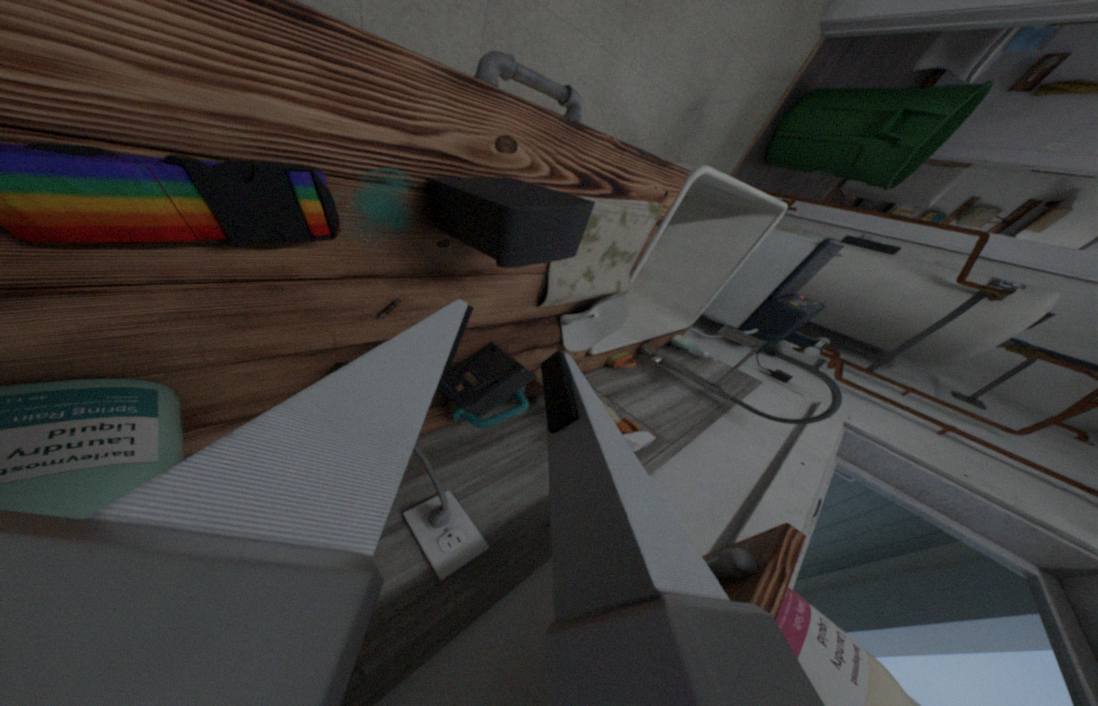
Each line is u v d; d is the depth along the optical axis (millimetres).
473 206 234
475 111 250
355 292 300
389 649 325
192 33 155
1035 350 1271
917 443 956
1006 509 767
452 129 250
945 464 854
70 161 145
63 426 192
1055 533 725
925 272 1272
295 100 190
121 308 212
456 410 518
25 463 170
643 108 1346
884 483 894
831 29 1622
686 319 1168
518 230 221
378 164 238
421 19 778
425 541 415
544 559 432
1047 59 2535
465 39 852
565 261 441
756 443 781
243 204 189
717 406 875
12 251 170
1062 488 910
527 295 455
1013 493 834
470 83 235
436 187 262
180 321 236
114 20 142
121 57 149
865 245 1420
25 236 160
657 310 1217
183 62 159
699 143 1722
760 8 1328
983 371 1542
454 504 467
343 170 228
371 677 305
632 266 571
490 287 400
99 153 158
